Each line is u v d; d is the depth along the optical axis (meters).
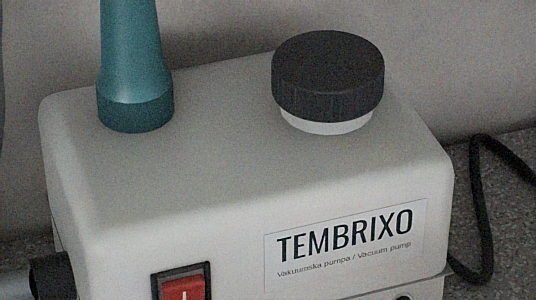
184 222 0.675
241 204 0.684
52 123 0.740
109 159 0.711
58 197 0.740
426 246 0.736
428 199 0.716
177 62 0.834
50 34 0.793
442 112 0.932
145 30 0.699
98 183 0.696
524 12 0.903
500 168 0.913
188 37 0.826
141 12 0.693
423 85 0.911
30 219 0.868
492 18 0.897
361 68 0.723
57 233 0.782
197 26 0.823
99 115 0.736
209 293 0.699
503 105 0.947
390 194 0.705
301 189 0.693
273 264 0.705
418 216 0.720
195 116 0.741
